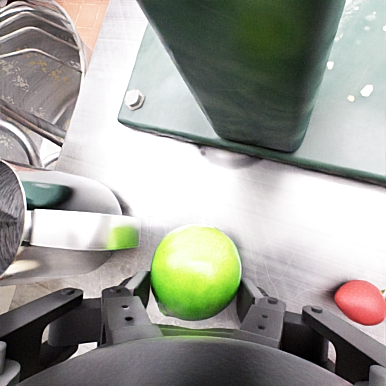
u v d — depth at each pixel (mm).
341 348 82
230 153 180
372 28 148
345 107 147
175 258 125
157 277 129
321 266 154
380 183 143
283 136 127
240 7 59
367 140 142
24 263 126
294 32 61
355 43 150
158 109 186
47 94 670
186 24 70
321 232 156
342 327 89
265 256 164
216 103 114
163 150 197
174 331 78
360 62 148
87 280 203
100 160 214
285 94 89
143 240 192
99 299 108
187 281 121
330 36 63
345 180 156
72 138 227
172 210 188
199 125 174
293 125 112
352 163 143
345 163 144
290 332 101
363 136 143
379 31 147
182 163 191
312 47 65
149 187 197
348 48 151
